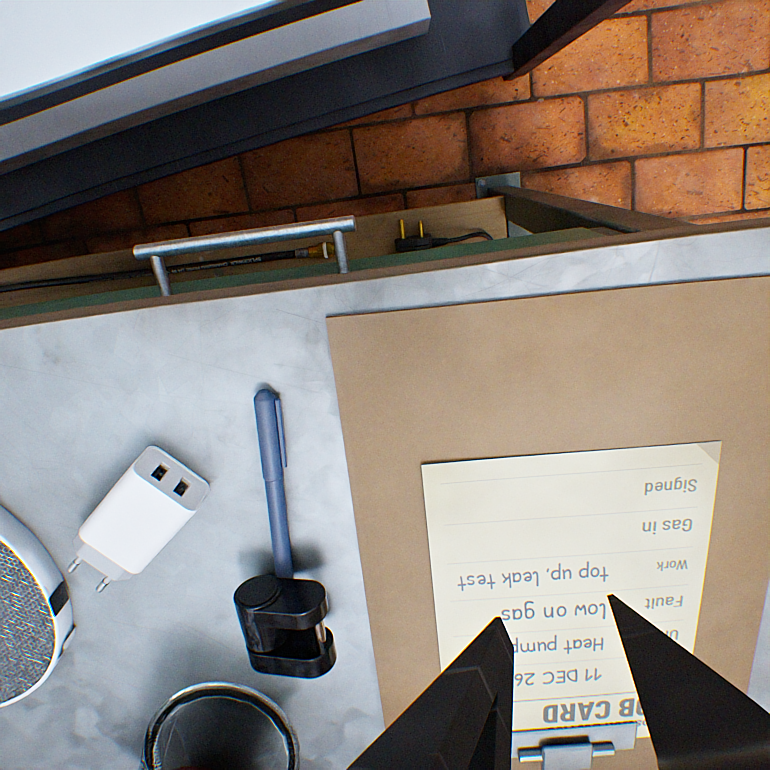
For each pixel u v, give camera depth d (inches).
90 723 14.57
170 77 30.59
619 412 10.94
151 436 11.48
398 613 12.81
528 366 10.65
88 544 11.50
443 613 12.73
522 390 10.82
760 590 12.39
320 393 11.07
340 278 10.97
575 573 12.27
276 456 11.20
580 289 10.23
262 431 10.95
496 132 40.27
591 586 12.38
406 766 4.07
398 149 40.82
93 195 37.20
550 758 13.84
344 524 12.14
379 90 34.21
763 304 10.12
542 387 10.79
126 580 12.80
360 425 11.17
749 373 10.60
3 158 32.21
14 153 32.10
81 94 12.25
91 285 36.82
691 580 12.28
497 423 11.08
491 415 11.02
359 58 33.61
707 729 3.39
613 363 10.59
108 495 10.89
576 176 41.19
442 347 10.55
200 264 35.75
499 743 4.98
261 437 11.01
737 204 41.57
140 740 14.74
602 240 10.78
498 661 5.46
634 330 10.35
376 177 41.53
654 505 11.62
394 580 12.49
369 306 10.42
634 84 38.94
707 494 11.50
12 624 12.63
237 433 11.42
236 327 10.62
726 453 11.20
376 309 10.44
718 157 40.43
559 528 11.86
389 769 4.10
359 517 11.93
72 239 43.66
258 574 12.66
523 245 15.22
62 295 37.10
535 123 40.00
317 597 11.54
